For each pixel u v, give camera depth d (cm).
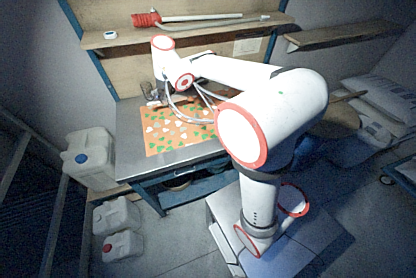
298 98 22.7
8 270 274.1
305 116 23.3
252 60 111.9
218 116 26.4
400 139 150.5
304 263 59.1
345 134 113.2
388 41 150.4
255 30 96.5
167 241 124.9
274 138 20.7
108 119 112.6
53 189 154.0
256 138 20.9
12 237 195.8
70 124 105.8
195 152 76.2
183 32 69.9
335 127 117.4
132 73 91.4
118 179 67.6
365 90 142.7
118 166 71.5
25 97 85.5
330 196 146.8
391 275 112.4
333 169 164.0
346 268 114.7
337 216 136.2
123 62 85.6
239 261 59.6
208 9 80.4
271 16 84.4
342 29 112.0
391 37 147.5
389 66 162.4
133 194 142.6
